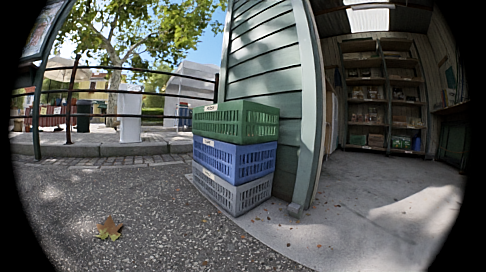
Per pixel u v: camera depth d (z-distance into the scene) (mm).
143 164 913
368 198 444
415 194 241
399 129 1181
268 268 221
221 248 297
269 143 546
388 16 700
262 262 245
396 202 297
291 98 573
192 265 214
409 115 995
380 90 1444
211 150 568
